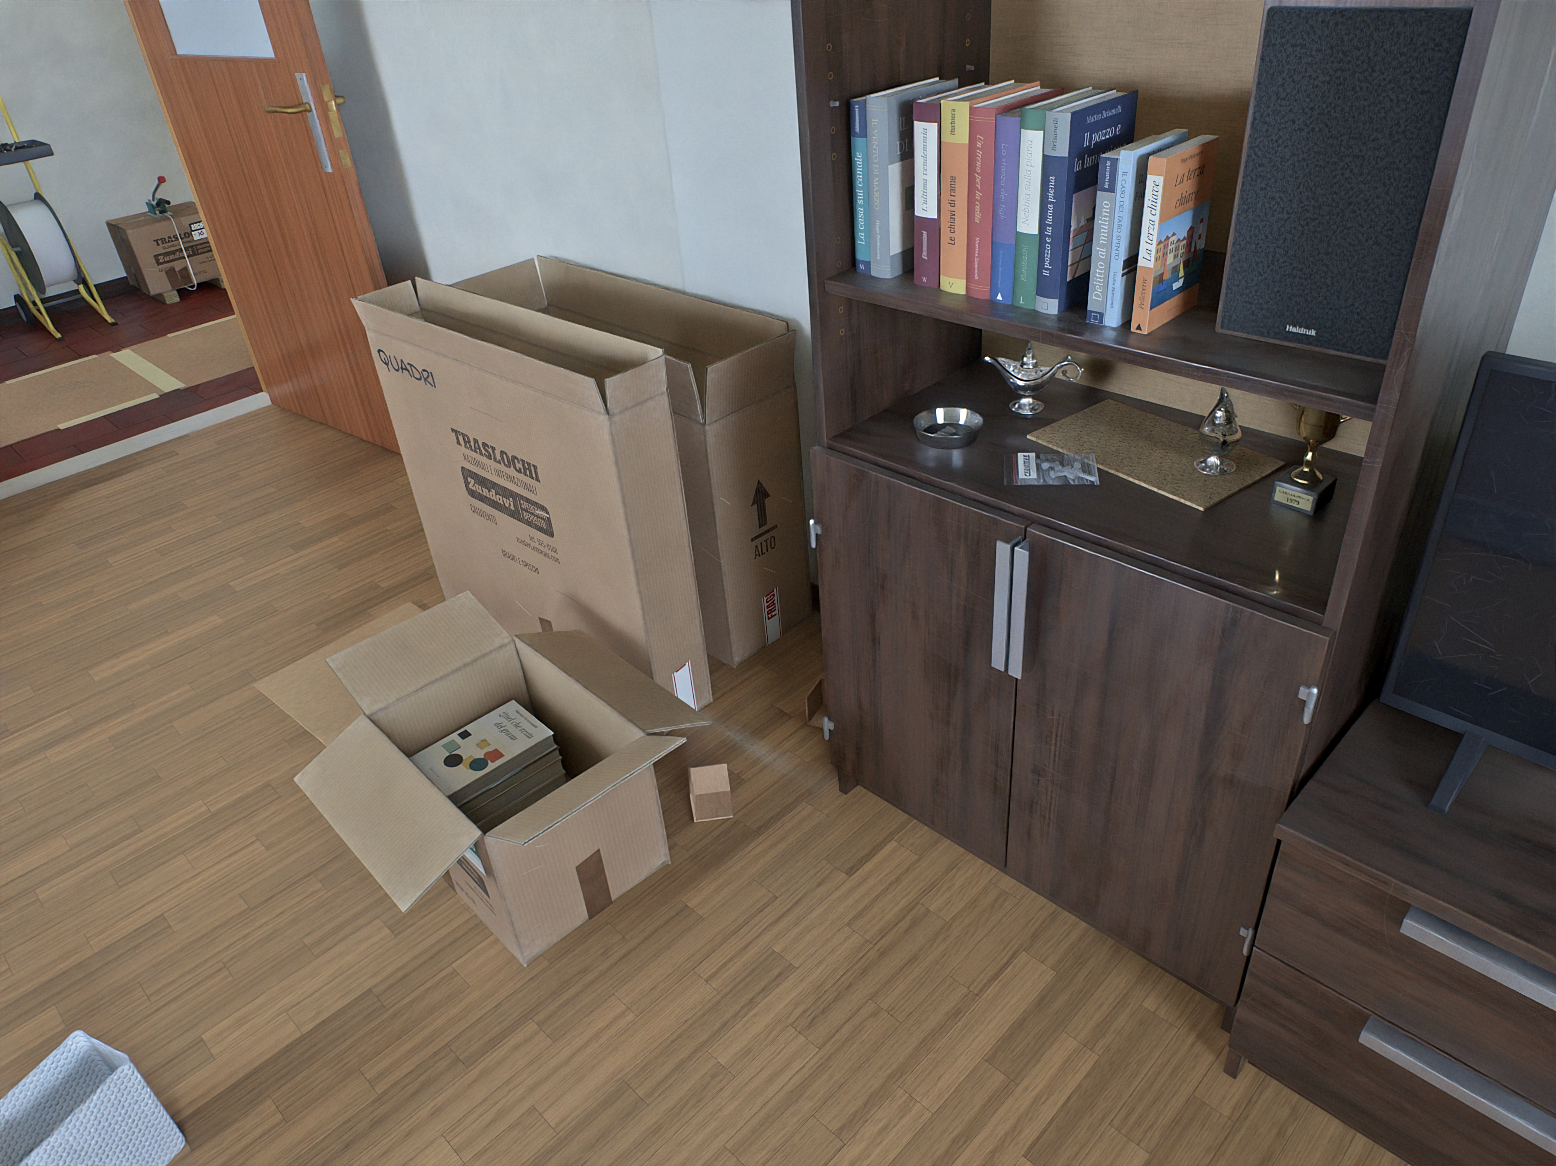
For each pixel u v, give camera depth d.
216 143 3.135
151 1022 1.655
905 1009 1.577
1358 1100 1.277
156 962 1.752
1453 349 1.053
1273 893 1.231
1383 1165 1.339
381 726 1.813
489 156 2.602
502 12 2.317
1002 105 1.212
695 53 1.962
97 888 1.900
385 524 2.964
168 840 1.988
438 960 1.714
